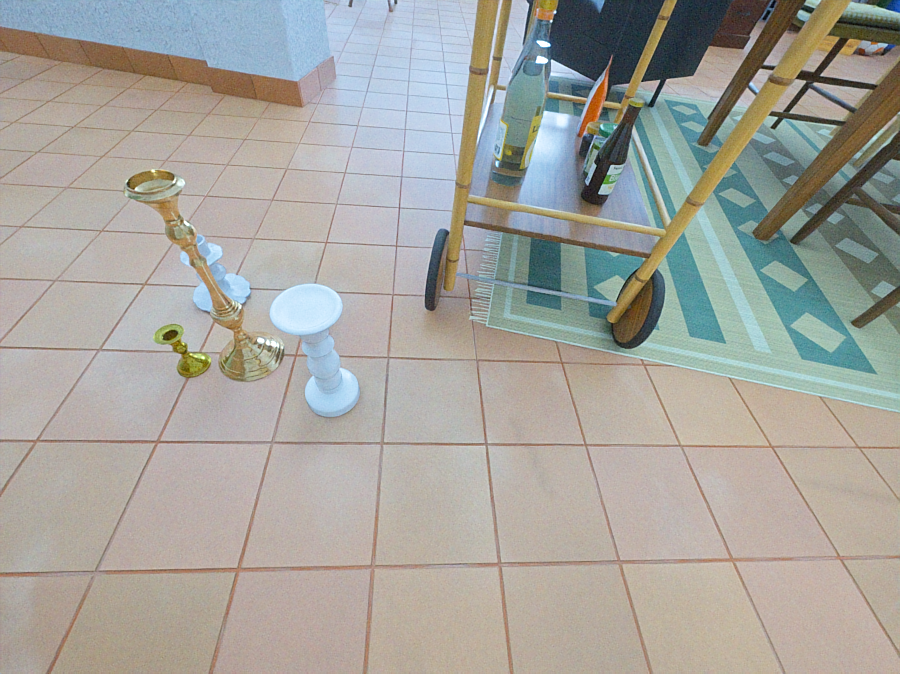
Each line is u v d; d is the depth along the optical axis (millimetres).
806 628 542
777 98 472
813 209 1356
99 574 513
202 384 706
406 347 803
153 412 663
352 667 474
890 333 962
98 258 893
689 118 1852
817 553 609
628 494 644
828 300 1027
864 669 518
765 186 1442
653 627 527
